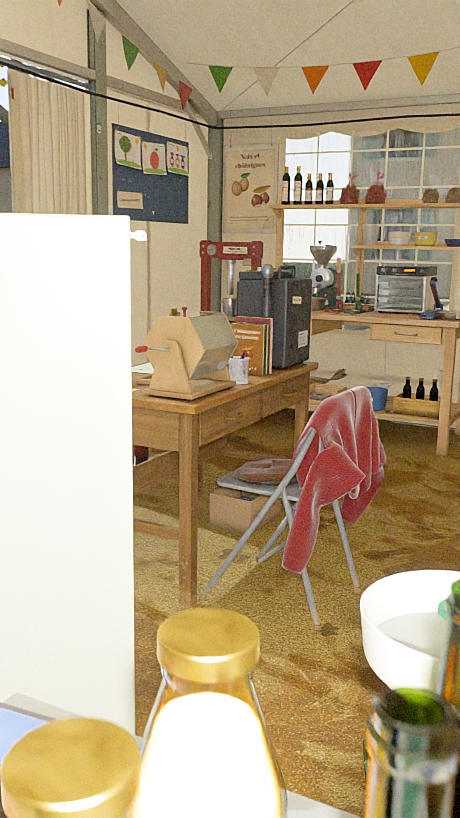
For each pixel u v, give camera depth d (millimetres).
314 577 2975
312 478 2408
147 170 5220
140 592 2820
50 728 305
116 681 1333
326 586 2898
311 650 2435
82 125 4538
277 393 3195
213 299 6167
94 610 1300
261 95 5527
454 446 4998
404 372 5606
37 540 1260
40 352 1195
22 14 4051
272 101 5594
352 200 5288
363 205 5207
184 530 2660
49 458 1233
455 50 4551
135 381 2959
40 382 1205
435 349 5474
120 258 1180
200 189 5946
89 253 1173
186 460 2603
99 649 1316
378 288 5057
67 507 1255
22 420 1215
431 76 4896
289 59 4959
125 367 1217
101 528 1270
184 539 2667
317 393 5301
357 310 5116
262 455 3692
